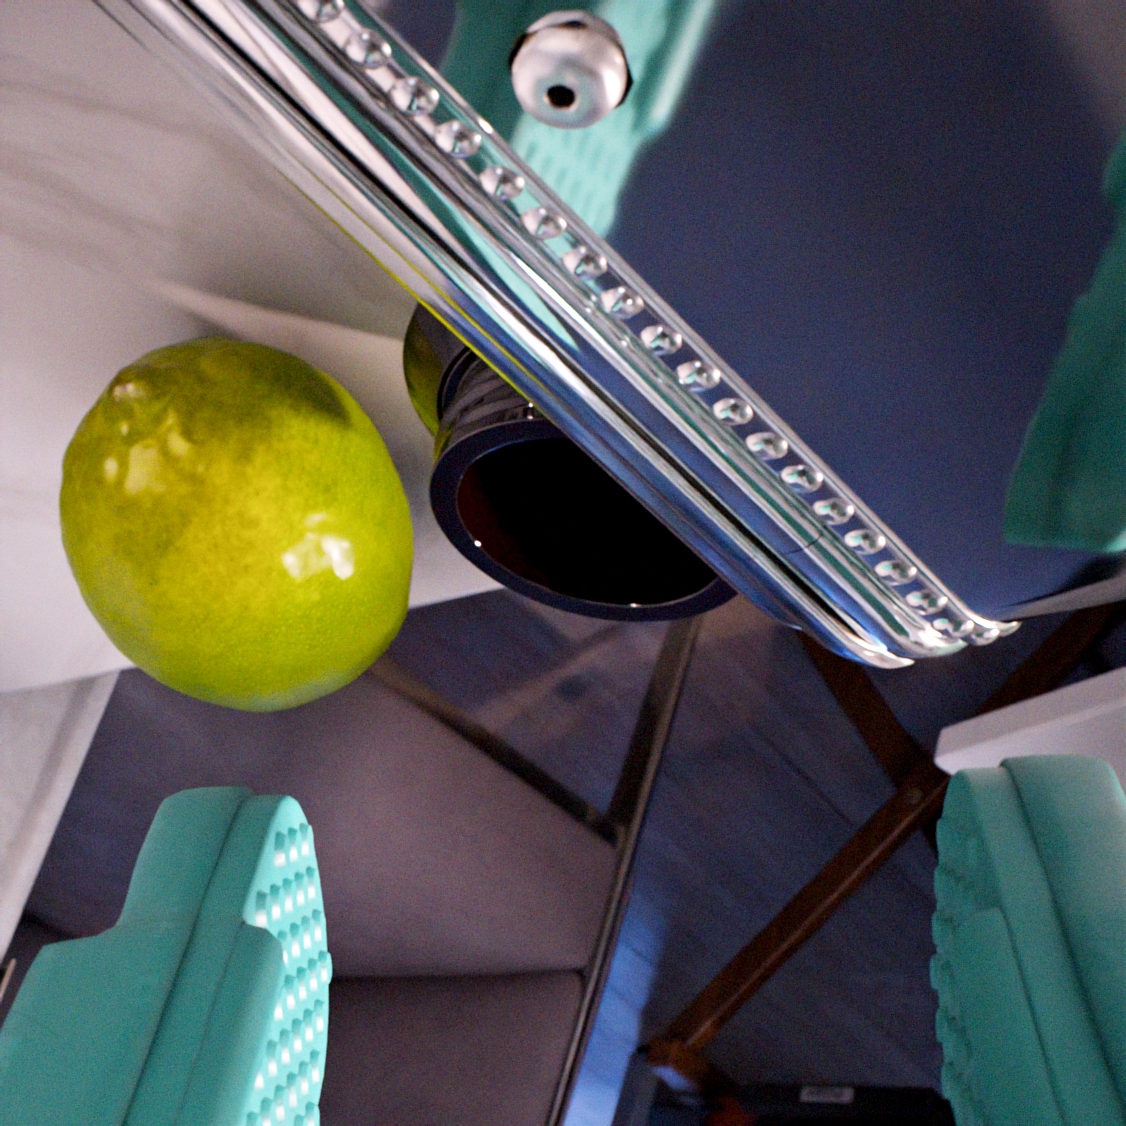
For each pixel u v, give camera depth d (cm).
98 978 12.8
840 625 15.3
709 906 253.5
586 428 14.2
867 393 12.8
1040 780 13.2
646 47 10.9
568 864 171.8
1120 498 12.9
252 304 30.9
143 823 160.3
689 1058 163.8
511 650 210.9
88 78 27.5
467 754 166.8
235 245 29.7
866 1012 267.4
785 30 10.5
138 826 160.9
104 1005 12.5
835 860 161.7
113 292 31.8
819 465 13.6
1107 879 12.1
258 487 28.6
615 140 11.6
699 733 213.4
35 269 32.0
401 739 162.2
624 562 26.9
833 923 245.5
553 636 205.3
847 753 206.6
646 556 26.8
